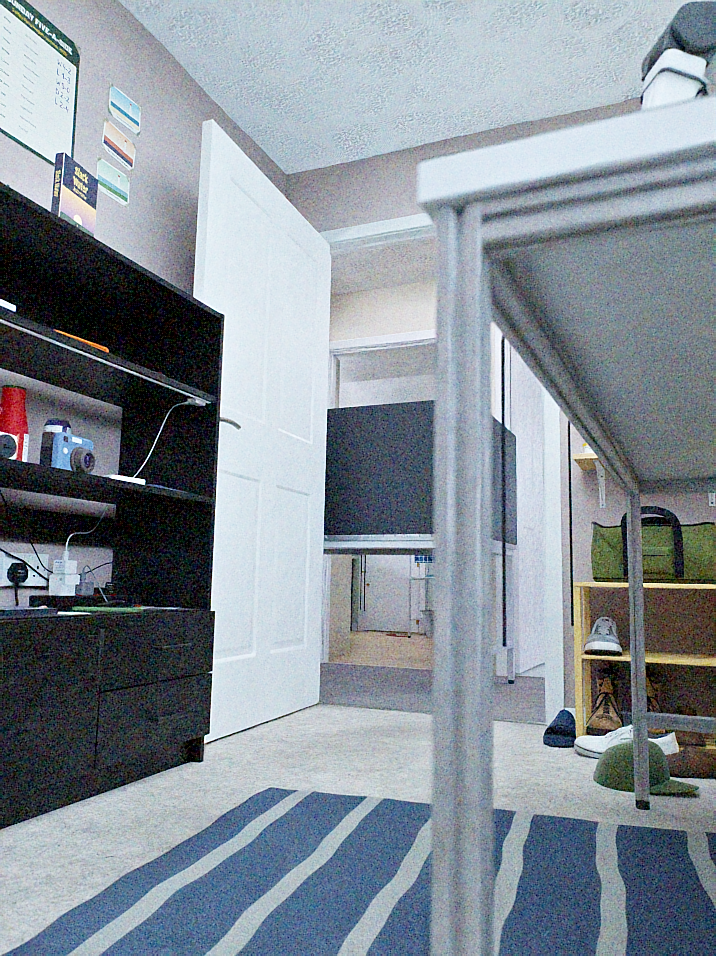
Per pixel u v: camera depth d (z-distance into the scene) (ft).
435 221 1.721
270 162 10.840
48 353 5.675
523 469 14.724
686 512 8.437
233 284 8.184
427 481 10.509
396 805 5.413
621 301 2.181
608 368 2.855
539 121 9.782
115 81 7.810
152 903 3.735
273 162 10.924
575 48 8.508
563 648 8.731
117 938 3.377
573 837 4.859
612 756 6.231
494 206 1.597
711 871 4.327
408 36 8.372
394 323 15.325
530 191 1.568
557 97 9.360
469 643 1.492
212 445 7.118
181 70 8.897
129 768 5.993
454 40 8.420
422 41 8.441
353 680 12.459
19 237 5.616
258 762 6.768
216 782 6.077
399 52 8.613
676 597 8.358
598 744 7.211
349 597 17.208
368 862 4.355
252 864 4.287
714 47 3.069
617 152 1.468
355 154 10.705
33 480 5.562
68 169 5.751
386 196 10.543
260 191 8.827
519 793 5.943
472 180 1.591
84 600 6.428
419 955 3.280
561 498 9.009
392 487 10.715
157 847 4.592
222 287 7.953
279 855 4.435
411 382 22.356
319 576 10.074
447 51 8.597
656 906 3.837
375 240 10.621
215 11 8.063
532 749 7.536
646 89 3.165
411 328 15.157
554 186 1.547
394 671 13.823
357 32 8.330
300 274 9.818
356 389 23.123
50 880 4.063
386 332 15.370
